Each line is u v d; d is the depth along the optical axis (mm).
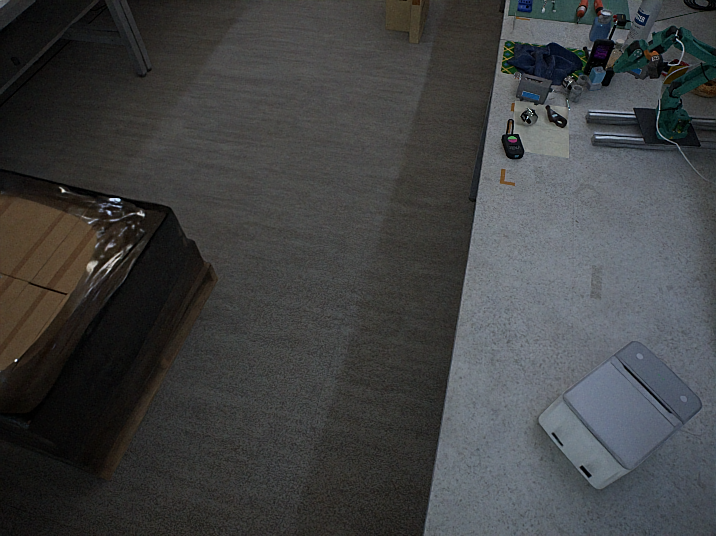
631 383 889
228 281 2209
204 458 1773
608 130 1496
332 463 1751
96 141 2782
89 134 2819
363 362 1969
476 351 1095
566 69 1653
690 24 1827
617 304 1151
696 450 957
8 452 1799
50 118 2918
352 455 1765
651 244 1247
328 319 2084
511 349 1095
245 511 1668
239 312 2116
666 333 1104
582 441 885
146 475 1743
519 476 943
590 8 1900
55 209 1814
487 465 957
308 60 3165
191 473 1744
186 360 1995
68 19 3024
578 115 1539
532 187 1370
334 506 1670
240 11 3549
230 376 1951
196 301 2130
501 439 984
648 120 1464
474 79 3000
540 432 989
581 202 1333
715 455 950
